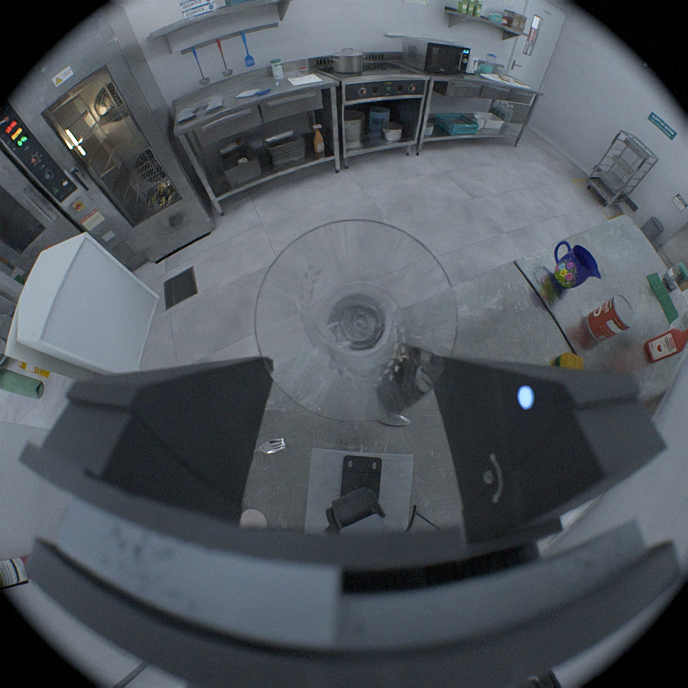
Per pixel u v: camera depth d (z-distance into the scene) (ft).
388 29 3.990
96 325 3.647
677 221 4.077
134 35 1.842
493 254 5.507
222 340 5.025
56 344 2.732
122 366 4.393
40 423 4.452
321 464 1.548
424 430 1.623
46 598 1.492
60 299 2.756
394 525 1.393
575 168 7.392
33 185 2.243
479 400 0.240
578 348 1.743
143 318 5.031
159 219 4.901
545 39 3.776
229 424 0.258
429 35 4.256
